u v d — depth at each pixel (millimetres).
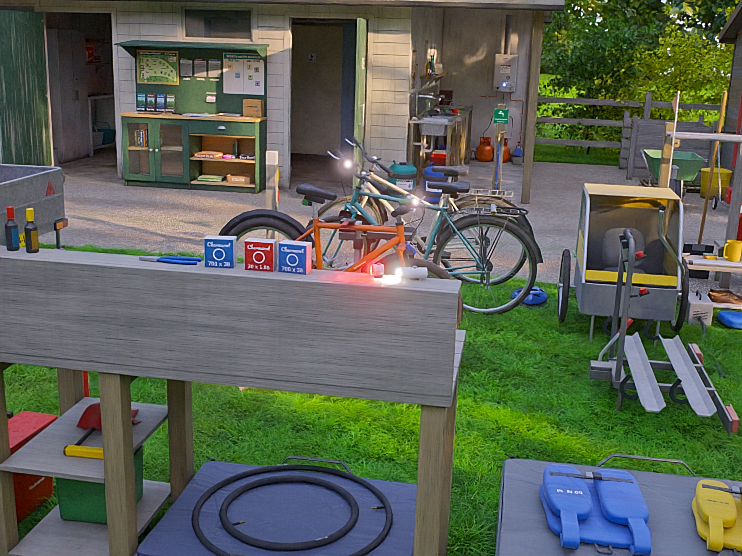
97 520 2999
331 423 4098
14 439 3177
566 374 4848
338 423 4166
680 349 4820
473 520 3275
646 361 4588
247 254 2450
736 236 6729
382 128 10337
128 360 2532
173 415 3144
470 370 4922
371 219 5800
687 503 2922
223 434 4010
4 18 9996
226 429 4024
